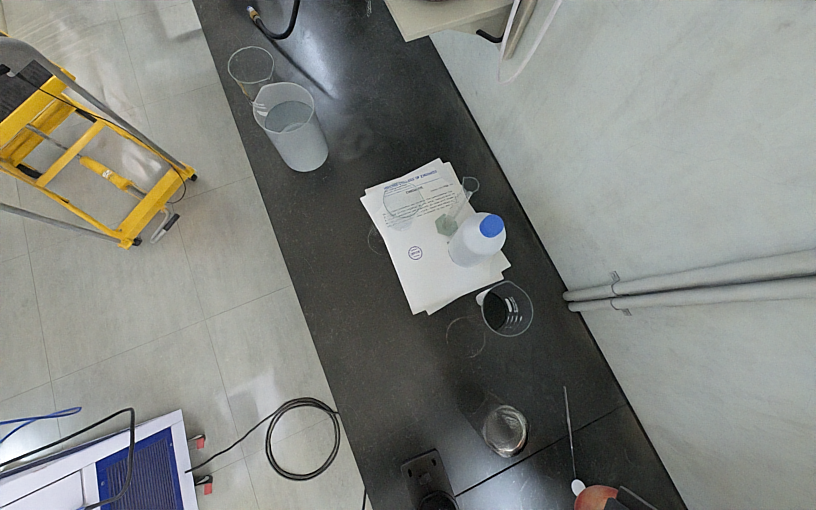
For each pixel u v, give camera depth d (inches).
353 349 22.99
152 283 53.05
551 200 22.64
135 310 51.87
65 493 27.75
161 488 37.29
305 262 24.36
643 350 19.83
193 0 29.90
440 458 21.20
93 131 50.49
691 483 20.40
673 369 18.17
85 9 65.80
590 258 21.14
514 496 21.22
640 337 19.64
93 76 62.05
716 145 12.03
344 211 25.53
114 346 50.39
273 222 25.01
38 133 50.56
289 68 28.59
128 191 56.73
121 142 58.96
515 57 20.44
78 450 33.32
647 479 21.88
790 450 13.81
